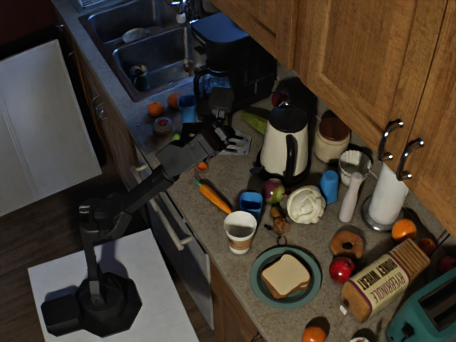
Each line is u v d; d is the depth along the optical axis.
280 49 1.233
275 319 1.299
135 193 1.058
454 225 0.888
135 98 1.889
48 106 2.423
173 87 1.925
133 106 1.864
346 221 1.494
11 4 2.683
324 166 1.651
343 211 1.468
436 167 0.889
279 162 1.542
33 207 2.707
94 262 1.197
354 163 1.619
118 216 1.058
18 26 2.816
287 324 1.287
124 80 1.967
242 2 1.312
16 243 2.545
